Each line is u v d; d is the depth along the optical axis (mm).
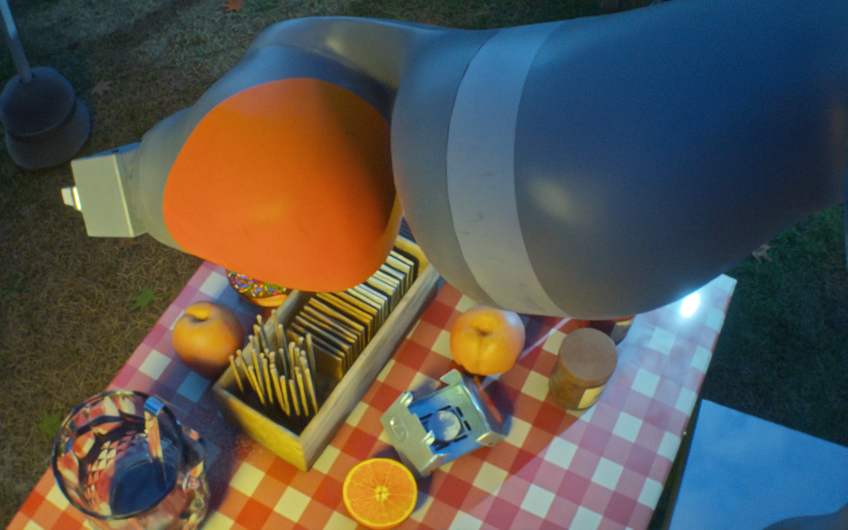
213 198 450
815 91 286
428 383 904
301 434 788
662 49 306
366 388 888
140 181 532
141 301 1992
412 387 901
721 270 341
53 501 805
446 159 344
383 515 786
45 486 814
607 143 307
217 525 804
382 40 456
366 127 468
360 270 467
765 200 318
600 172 308
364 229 450
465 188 339
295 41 486
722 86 295
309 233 436
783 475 911
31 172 2210
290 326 900
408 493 801
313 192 430
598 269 322
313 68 471
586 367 836
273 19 2604
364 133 463
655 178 303
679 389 907
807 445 933
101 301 1976
